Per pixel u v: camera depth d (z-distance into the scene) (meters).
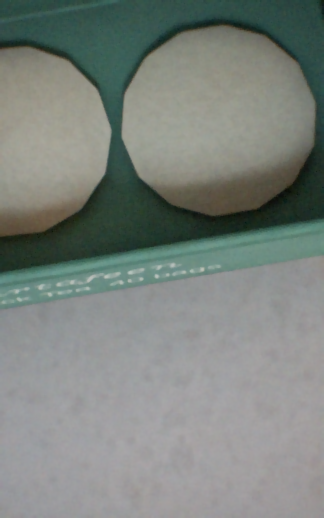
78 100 0.419
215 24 0.428
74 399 0.428
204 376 0.427
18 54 0.424
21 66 0.421
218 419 0.425
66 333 0.431
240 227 0.418
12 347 0.431
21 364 0.430
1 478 0.425
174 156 0.414
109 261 0.383
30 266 0.419
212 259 0.401
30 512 0.423
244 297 0.430
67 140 0.416
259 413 0.425
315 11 0.427
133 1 0.430
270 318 0.429
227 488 0.422
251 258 0.411
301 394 0.425
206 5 0.429
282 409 0.425
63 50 0.429
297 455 0.422
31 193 0.414
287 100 0.415
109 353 0.430
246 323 0.429
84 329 0.431
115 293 0.433
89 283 0.408
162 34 0.428
